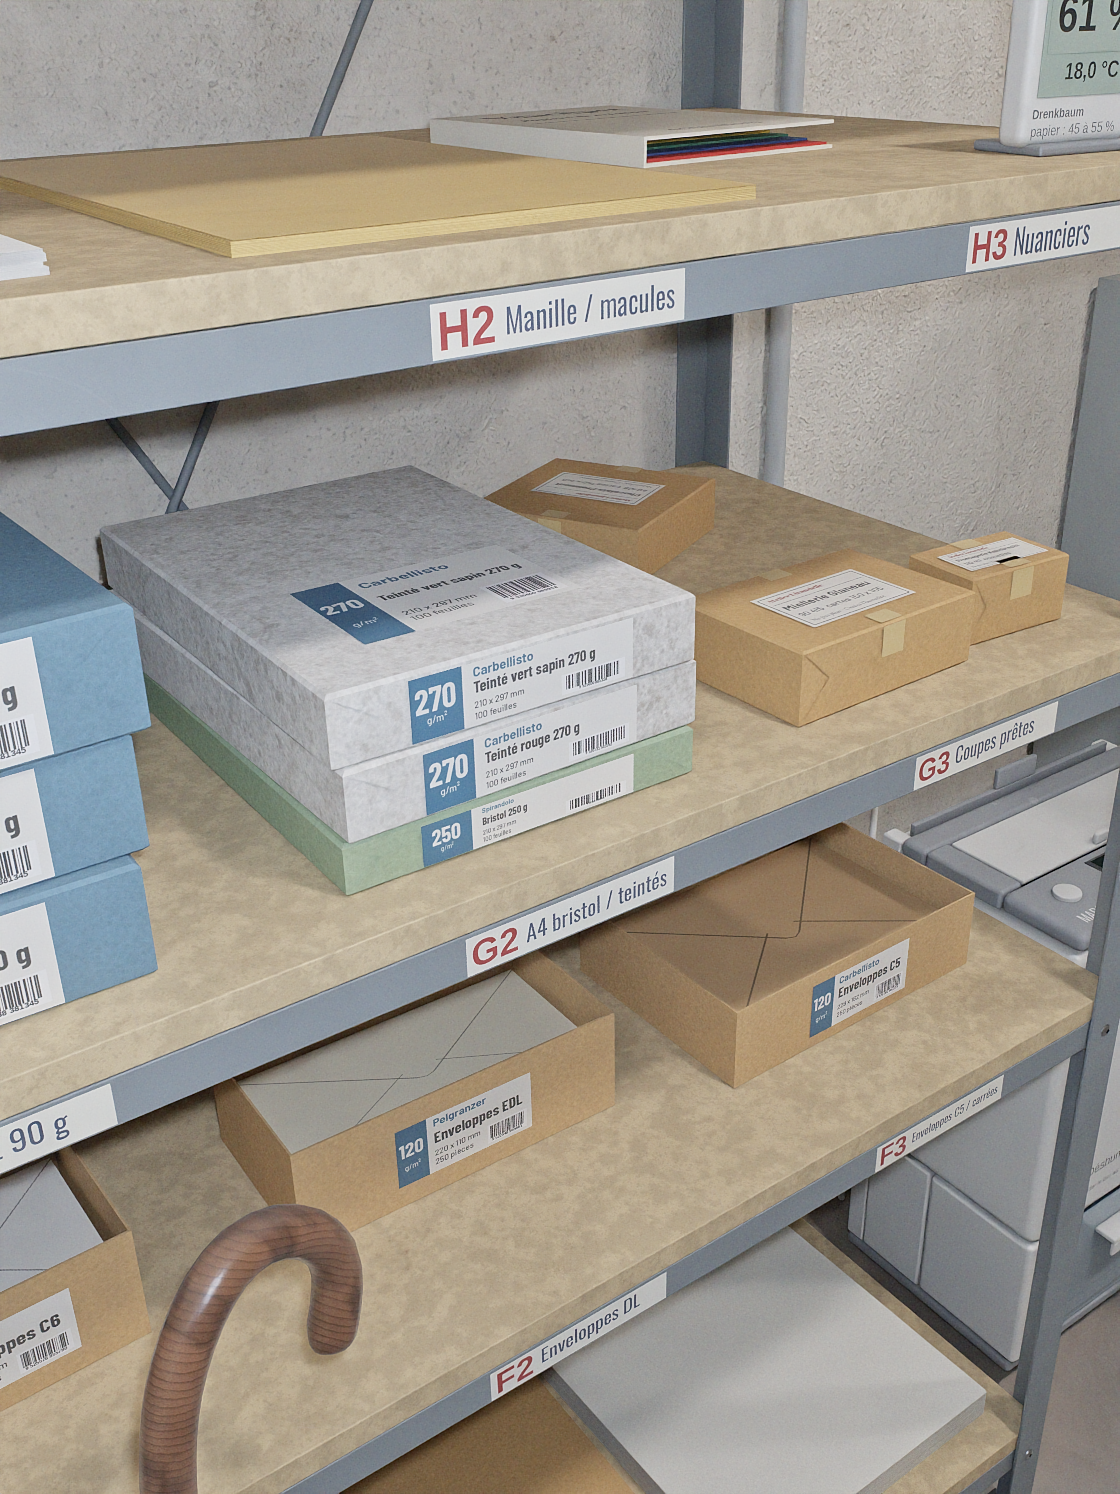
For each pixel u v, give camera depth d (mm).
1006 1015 1108
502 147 911
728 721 880
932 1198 1549
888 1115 1013
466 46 1109
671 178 716
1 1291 825
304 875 735
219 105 1019
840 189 717
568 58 1161
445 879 729
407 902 711
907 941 1105
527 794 756
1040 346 1619
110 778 625
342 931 690
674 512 1114
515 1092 964
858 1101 1026
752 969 1098
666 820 777
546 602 765
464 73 1115
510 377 1236
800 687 858
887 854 1203
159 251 580
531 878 731
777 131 1013
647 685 780
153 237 614
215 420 1099
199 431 1082
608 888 765
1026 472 1684
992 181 744
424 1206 945
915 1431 1311
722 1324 1420
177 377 537
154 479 1081
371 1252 911
